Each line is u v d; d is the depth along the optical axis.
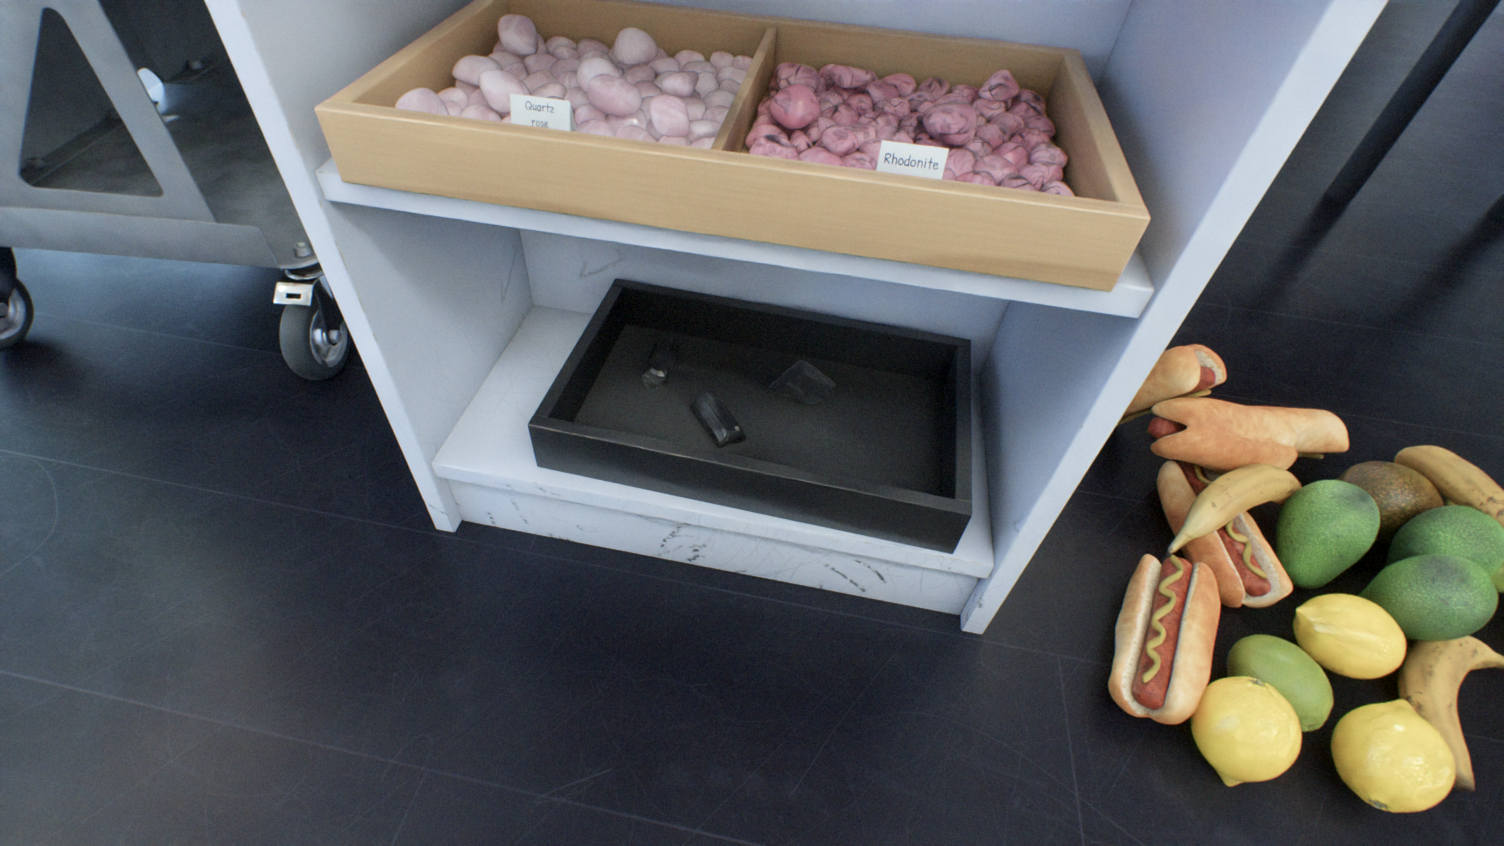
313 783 0.488
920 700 0.547
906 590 0.586
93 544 0.610
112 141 0.847
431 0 0.469
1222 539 0.618
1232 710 0.491
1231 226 0.313
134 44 0.911
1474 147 1.311
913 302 0.630
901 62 0.477
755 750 0.516
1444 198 1.164
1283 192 1.155
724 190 0.342
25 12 0.570
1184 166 0.338
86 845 0.457
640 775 0.501
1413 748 0.475
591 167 0.347
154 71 0.952
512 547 0.626
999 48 0.460
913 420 0.617
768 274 0.639
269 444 0.696
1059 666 0.571
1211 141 0.317
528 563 0.616
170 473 0.666
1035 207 0.319
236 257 0.685
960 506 0.499
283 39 0.356
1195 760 0.524
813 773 0.507
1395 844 0.491
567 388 0.570
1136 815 0.497
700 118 0.428
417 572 0.605
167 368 0.763
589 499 0.563
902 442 0.599
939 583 0.570
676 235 0.375
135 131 0.638
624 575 0.611
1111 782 0.511
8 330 0.761
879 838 0.480
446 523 0.624
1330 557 0.599
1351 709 0.557
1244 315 0.914
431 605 0.584
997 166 0.391
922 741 0.525
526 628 0.574
